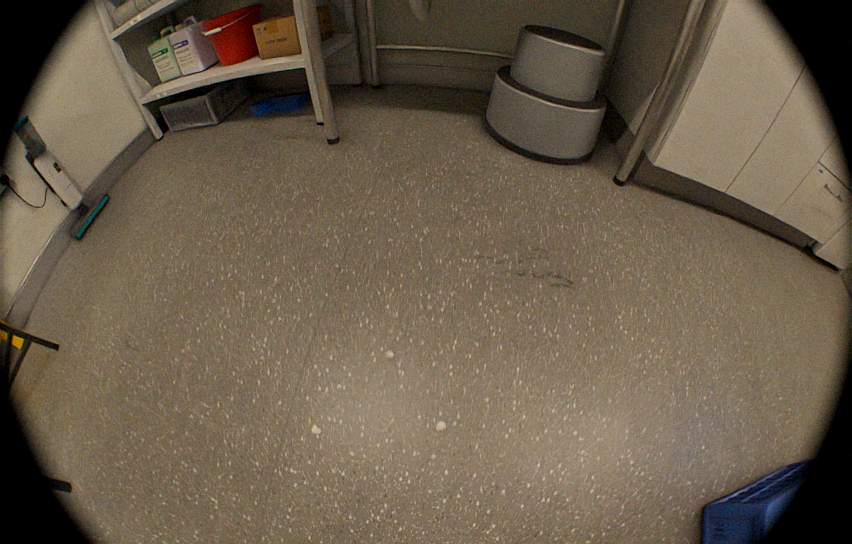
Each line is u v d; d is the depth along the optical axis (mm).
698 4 303
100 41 530
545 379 498
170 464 366
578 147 806
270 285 605
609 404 461
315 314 570
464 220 710
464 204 741
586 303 584
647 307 575
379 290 602
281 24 714
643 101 721
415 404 477
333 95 1150
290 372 501
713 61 387
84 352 464
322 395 481
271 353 520
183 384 465
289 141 933
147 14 524
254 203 754
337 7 904
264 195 771
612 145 964
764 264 653
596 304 583
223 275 618
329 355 523
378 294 597
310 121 1012
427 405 476
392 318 568
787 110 351
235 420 439
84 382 418
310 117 1032
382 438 443
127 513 275
